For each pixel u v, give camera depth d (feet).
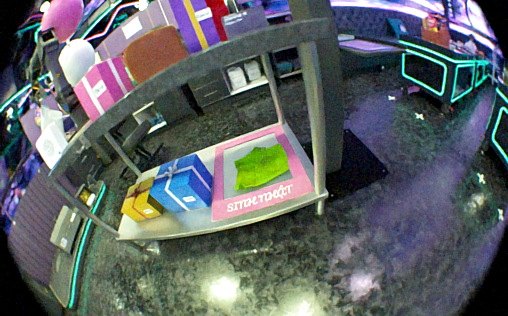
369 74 5.354
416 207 1.588
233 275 1.898
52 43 0.460
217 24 1.637
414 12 4.779
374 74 5.253
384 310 0.815
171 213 2.282
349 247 1.711
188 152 4.806
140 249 2.451
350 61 4.997
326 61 1.519
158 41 0.945
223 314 1.431
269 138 2.968
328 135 2.149
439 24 1.332
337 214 2.146
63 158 0.870
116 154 7.153
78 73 1.327
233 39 0.717
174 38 1.032
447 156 1.738
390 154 2.499
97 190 4.381
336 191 2.400
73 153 0.879
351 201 2.206
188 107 6.280
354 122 3.525
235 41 0.725
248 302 1.535
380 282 1.149
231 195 2.245
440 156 1.850
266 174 2.296
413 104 3.211
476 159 1.114
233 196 2.222
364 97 4.195
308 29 0.716
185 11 1.090
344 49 1.379
